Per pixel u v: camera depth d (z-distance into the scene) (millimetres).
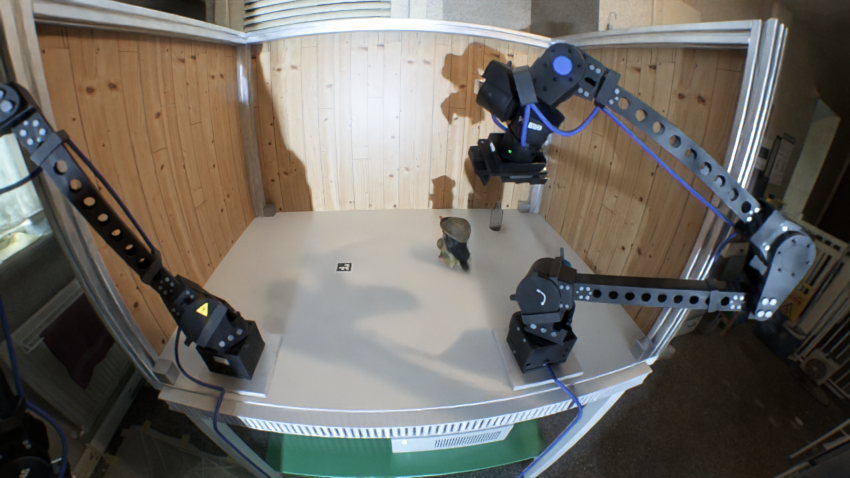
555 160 956
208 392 395
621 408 1156
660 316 455
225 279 686
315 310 619
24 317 490
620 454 928
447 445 883
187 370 424
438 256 811
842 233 1176
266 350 492
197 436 955
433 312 631
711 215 337
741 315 1401
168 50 418
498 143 448
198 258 635
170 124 486
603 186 705
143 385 1097
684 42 321
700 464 736
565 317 479
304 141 943
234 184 842
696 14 754
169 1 1093
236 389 404
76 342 622
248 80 787
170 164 506
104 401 772
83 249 250
